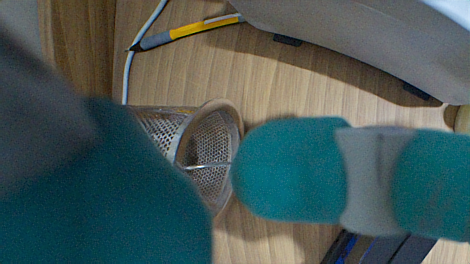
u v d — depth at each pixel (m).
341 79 0.143
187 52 0.086
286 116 0.140
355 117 0.157
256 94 0.126
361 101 0.154
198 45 0.088
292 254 0.178
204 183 0.133
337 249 0.170
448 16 0.055
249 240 0.162
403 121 0.169
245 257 0.165
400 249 0.129
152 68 0.076
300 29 0.096
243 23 0.096
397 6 0.057
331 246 0.185
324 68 0.135
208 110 0.076
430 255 0.222
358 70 0.144
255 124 0.134
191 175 0.122
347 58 0.137
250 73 0.117
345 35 0.096
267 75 0.123
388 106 0.161
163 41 0.068
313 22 0.084
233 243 0.157
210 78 0.105
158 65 0.078
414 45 0.087
